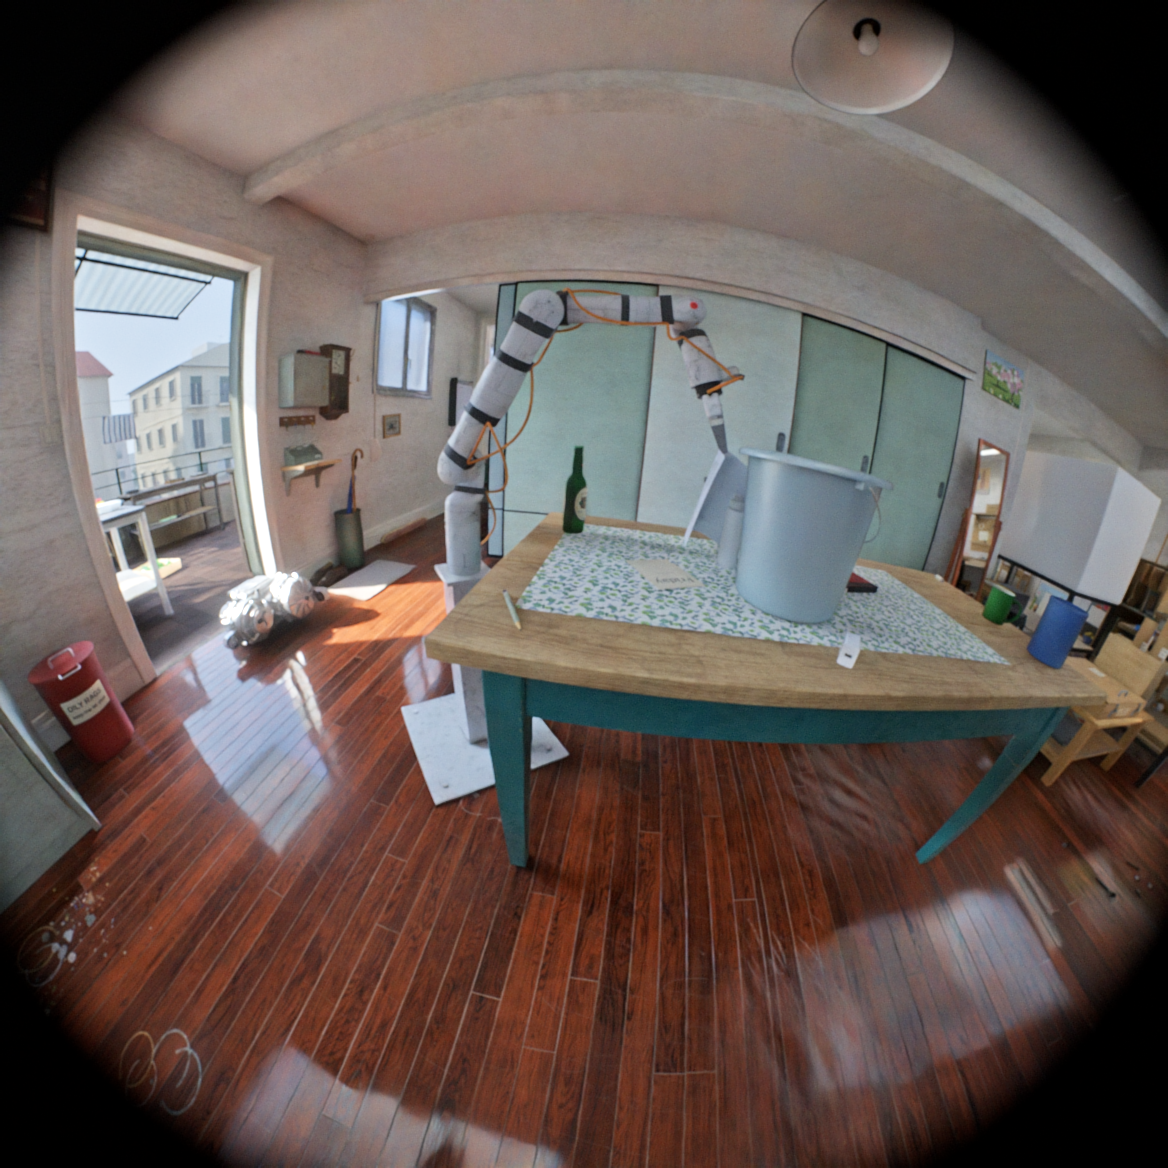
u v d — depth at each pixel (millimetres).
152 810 580
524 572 687
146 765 698
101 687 650
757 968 523
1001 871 529
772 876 755
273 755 953
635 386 2223
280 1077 200
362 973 458
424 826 870
